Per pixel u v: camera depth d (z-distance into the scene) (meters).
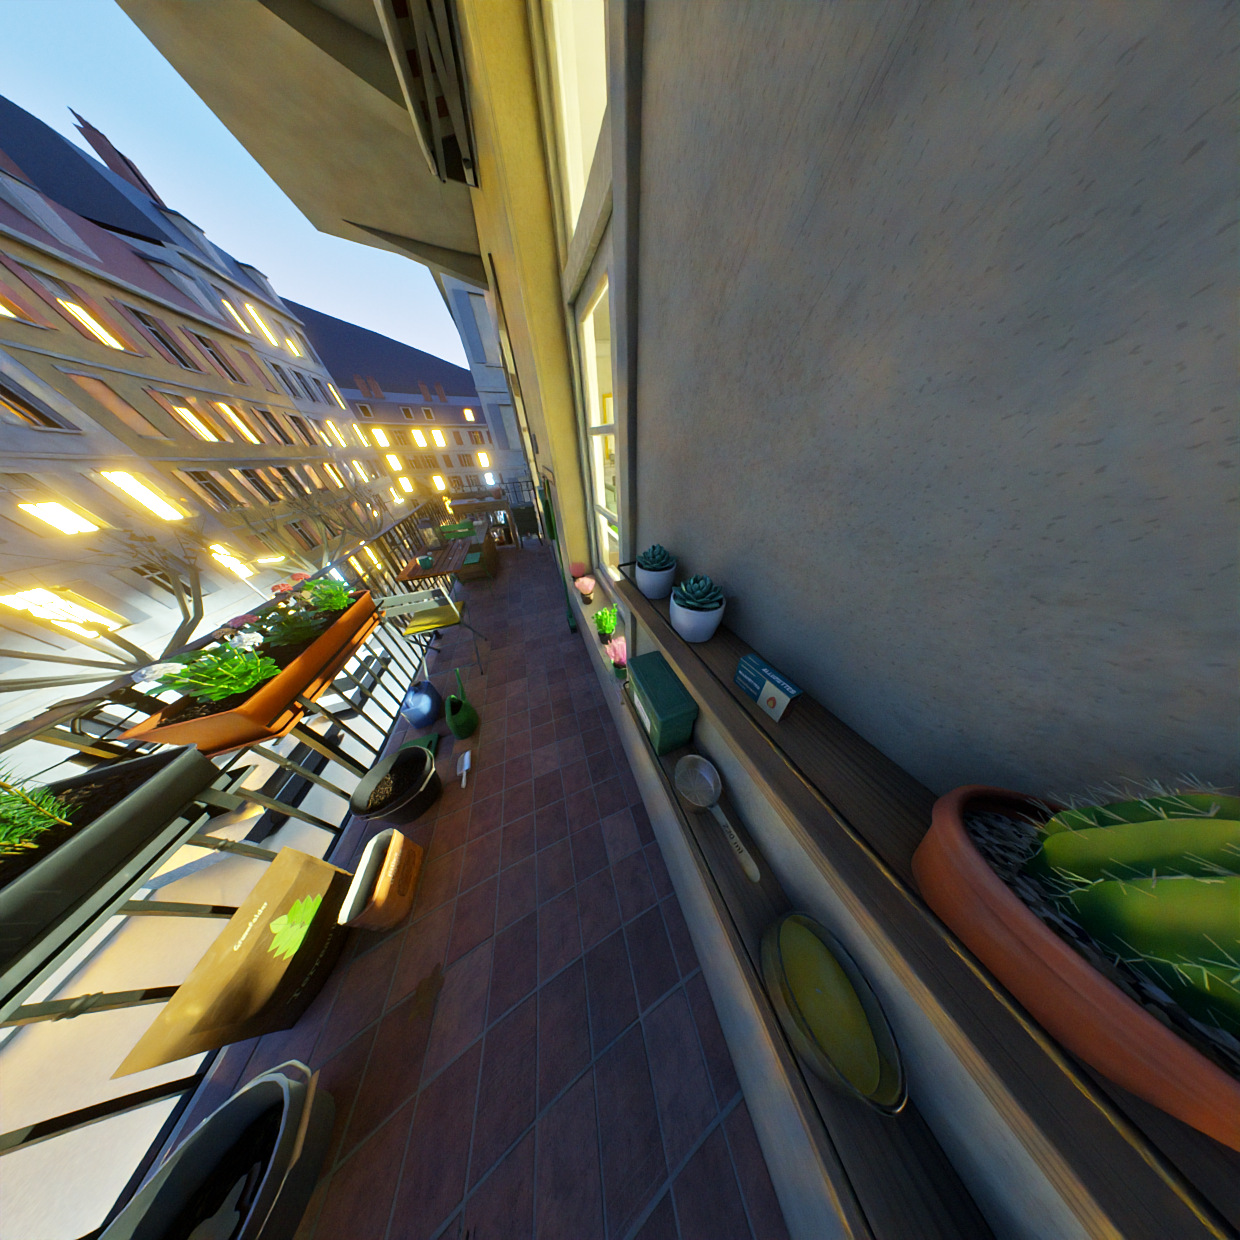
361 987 1.009
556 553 3.172
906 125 0.165
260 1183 0.793
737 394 0.270
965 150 0.151
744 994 0.643
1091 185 0.129
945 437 0.158
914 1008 0.271
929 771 0.199
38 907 0.596
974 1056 0.135
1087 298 0.129
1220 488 0.117
